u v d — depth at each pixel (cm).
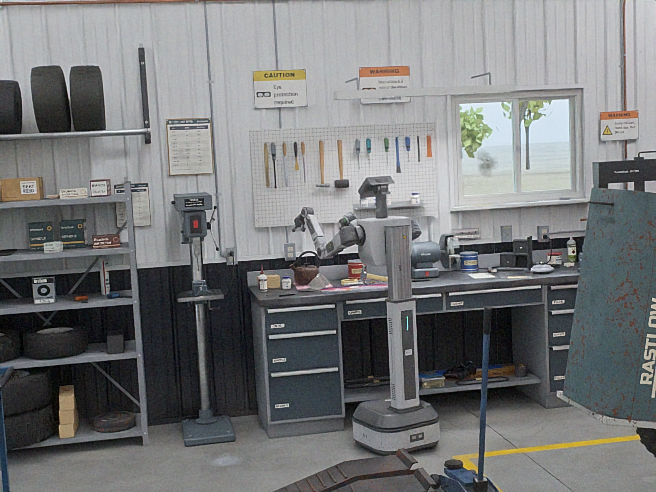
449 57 660.0
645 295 325.6
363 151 650.4
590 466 519.7
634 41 684.9
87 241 611.9
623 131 688.2
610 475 504.7
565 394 355.6
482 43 663.7
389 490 451.3
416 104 658.6
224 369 649.8
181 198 580.0
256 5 629.1
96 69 578.2
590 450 546.0
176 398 645.2
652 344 327.8
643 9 684.6
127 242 622.8
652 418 330.5
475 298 613.1
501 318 685.8
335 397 601.0
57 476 548.3
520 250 655.5
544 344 627.7
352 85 648.6
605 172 650.8
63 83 593.6
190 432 603.8
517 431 587.9
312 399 598.2
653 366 328.7
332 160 646.8
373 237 545.9
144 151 625.7
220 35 628.3
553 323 625.4
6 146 608.7
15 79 606.0
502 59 667.6
